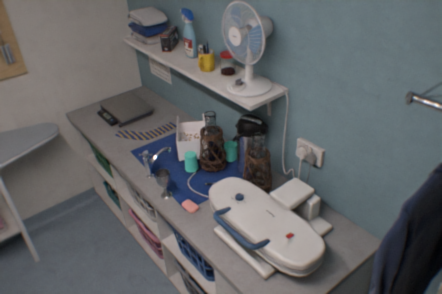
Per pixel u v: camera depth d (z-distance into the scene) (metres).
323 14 1.510
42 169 2.941
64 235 3.024
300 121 1.850
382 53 1.379
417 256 1.139
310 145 1.828
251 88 1.792
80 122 2.701
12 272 2.765
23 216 3.014
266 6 1.730
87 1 2.611
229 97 1.811
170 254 2.424
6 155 2.354
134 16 2.369
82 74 2.811
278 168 2.136
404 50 1.311
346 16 1.434
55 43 2.602
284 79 1.823
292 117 1.883
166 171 2.002
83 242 2.956
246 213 1.690
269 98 1.769
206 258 1.729
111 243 2.934
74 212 3.224
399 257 0.993
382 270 1.026
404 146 1.457
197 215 1.922
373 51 1.404
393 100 1.418
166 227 2.290
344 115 1.625
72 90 2.817
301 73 1.723
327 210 1.904
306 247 1.524
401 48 1.317
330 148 1.764
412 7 1.235
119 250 2.876
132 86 3.110
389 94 1.421
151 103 2.869
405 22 1.271
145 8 2.421
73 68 2.751
